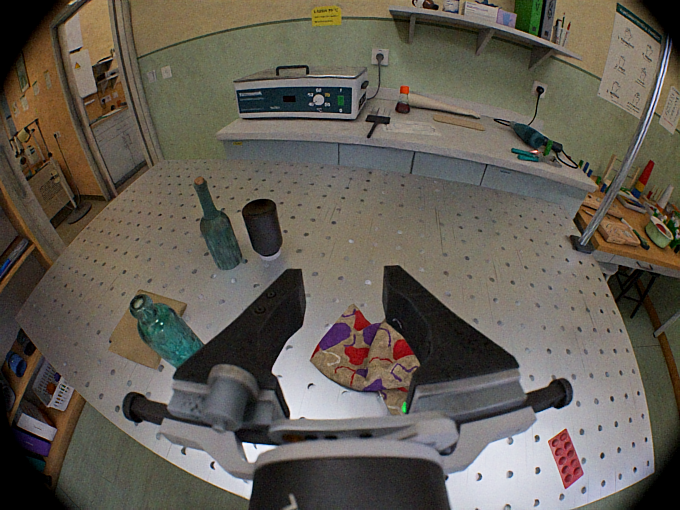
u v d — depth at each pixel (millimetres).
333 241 570
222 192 712
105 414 265
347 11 933
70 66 1128
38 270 772
